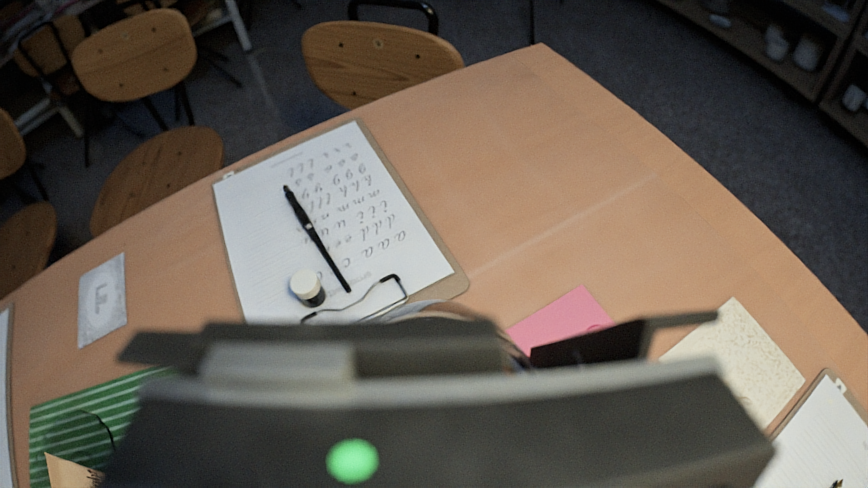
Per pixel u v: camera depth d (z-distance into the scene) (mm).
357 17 834
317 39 830
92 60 838
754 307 435
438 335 68
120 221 888
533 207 527
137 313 452
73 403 374
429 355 67
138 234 525
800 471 320
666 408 59
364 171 565
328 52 849
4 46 1308
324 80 905
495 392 64
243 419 54
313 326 69
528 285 465
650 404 60
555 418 58
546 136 602
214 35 2485
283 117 1867
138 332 69
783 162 1624
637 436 55
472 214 524
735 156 1643
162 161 1003
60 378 394
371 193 541
